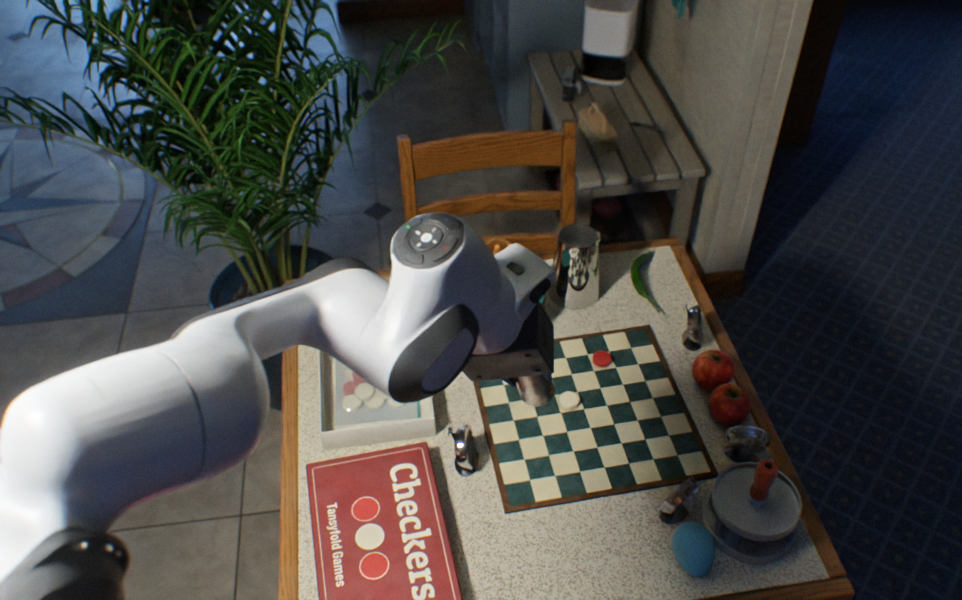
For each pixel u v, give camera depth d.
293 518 1.318
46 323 2.699
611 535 1.290
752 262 2.859
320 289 0.853
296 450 1.411
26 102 1.587
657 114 2.664
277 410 2.435
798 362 2.538
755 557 1.241
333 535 1.255
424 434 1.420
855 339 2.602
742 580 1.235
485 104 3.593
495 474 1.366
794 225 2.995
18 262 2.910
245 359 0.675
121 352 2.605
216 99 1.718
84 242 2.982
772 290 2.761
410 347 0.802
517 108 3.164
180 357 0.640
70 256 2.929
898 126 3.431
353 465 1.343
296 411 1.469
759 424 1.435
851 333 2.620
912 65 3.776
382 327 0.816
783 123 3.274
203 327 0.715
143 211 3.103
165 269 2.874
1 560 0.540
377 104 3.605
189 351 0.651
